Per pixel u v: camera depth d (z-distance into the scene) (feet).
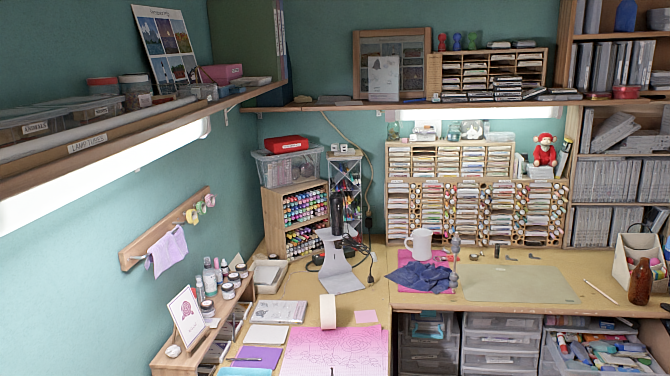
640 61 5.978
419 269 6.287
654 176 6.391
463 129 6.735
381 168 7.363
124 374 3.838
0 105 2.639
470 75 6.385
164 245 4.069
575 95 5.918
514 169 6.660
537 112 6.042
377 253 7.010
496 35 6.552
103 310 3.563
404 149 6.761
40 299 2.936
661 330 5.735
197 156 5.225
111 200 3.661
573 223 6.850
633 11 5.869
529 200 6.572
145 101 3.369
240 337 5.144
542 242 7.039
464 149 6.661
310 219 6.889
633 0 5.855
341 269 6.388
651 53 5.934
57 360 3.083
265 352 4.841
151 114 2.878
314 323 5.340
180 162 4.818
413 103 6.281
